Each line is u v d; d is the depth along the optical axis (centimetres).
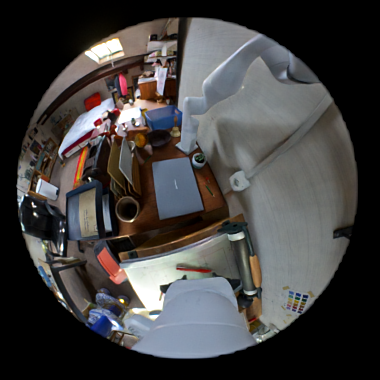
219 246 31.5
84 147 137.2
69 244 67.3
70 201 29.4
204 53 17.1
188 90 50.0
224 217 59.7
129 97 198.5
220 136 41.7
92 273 63.3
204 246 29.0
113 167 29.4
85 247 77.4
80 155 128.6
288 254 16.4
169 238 51.4
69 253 60.2
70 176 109.4
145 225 43.0
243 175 34.0
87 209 30.1
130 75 129.9
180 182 50.7
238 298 22.7
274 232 23.9
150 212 45.6
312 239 8.9
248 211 37.1
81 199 30.9
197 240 34.6
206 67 24.0
